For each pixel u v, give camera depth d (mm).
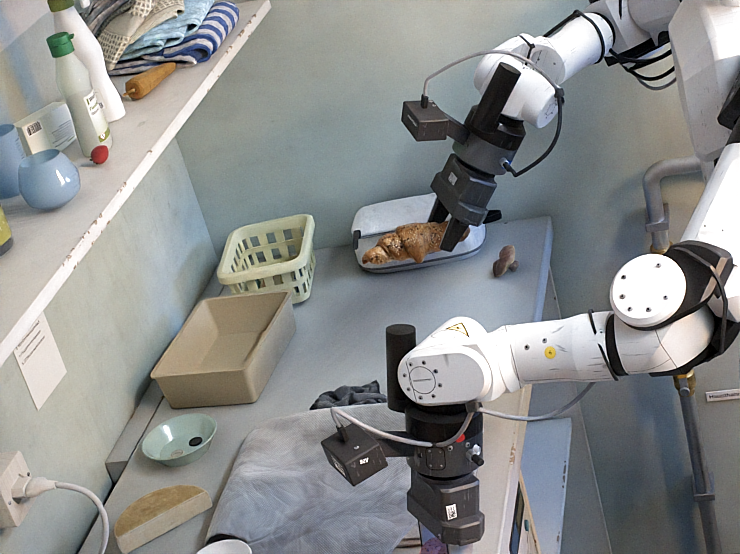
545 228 2382
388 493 1783
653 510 2711
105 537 1759
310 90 2391
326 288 2390
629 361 1396
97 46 1880
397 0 2282
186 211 2486
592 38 2027
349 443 1505
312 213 2512
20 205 1713
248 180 2501
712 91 1561
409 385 1491
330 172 2464
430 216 2067
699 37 1589
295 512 1796
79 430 2006
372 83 2364
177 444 2050
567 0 2231
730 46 1537
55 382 1955
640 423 2614
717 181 1406
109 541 1880
